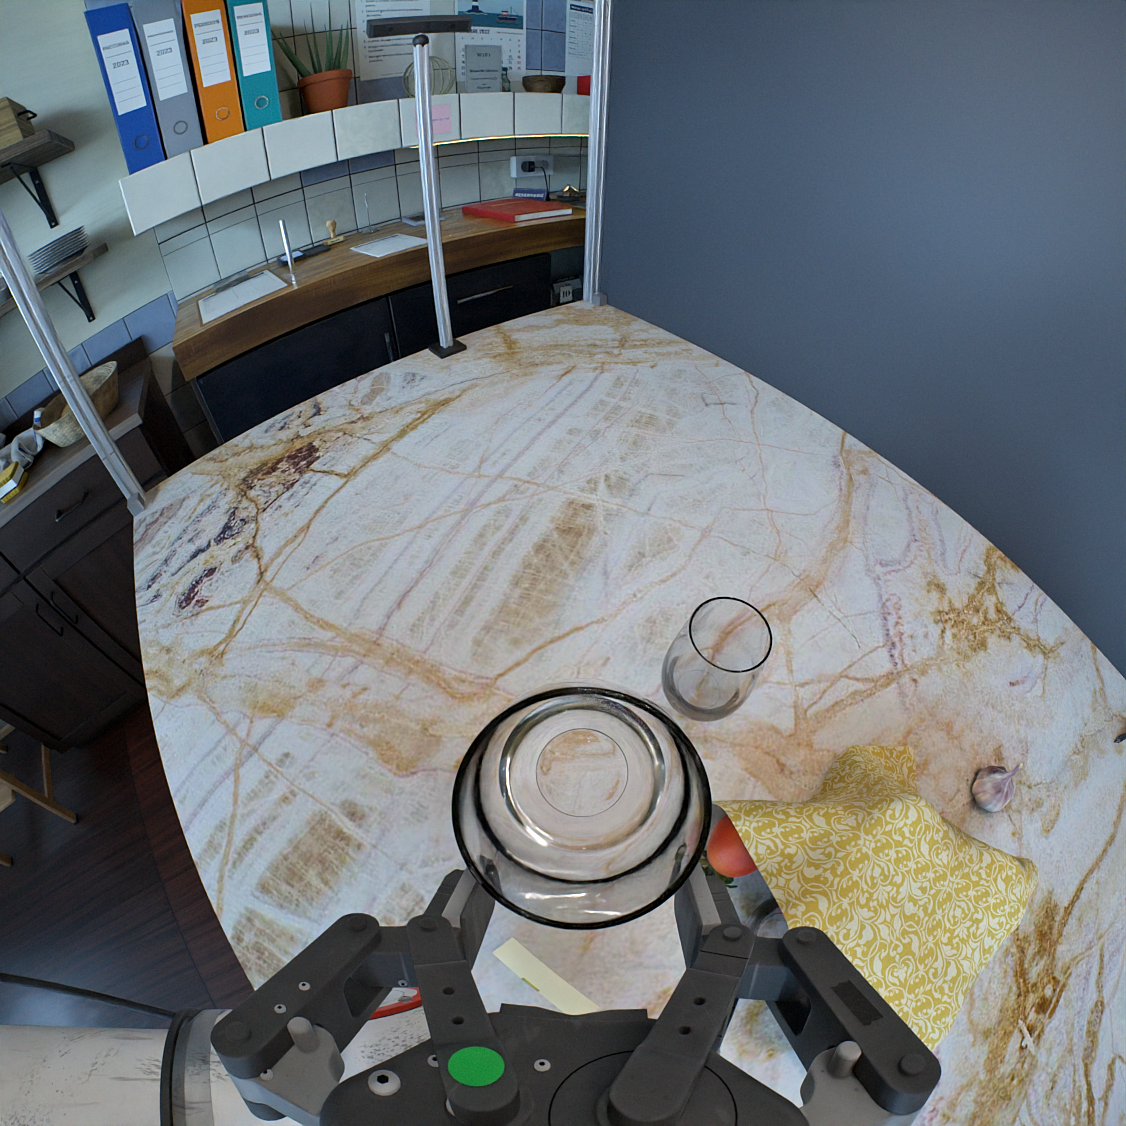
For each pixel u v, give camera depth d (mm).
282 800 368
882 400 677
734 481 664
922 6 221
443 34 720
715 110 566
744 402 805
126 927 687
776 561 572
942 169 371
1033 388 440
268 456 693
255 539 576
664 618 517
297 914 299
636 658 486
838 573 562
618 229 911
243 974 714
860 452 733
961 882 222
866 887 235
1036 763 370
